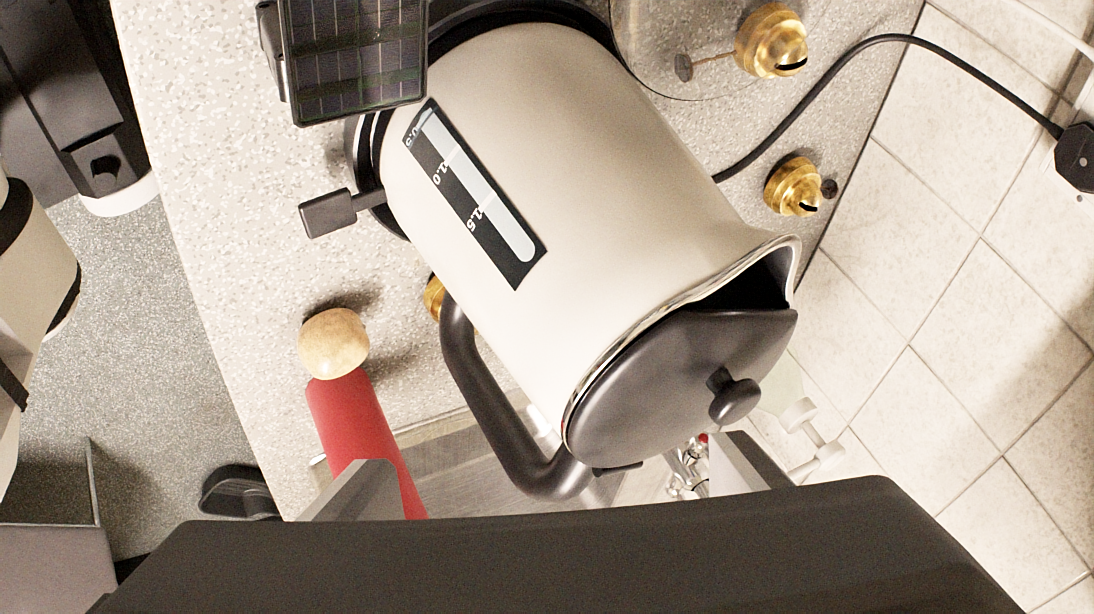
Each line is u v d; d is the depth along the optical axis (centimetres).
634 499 108.1
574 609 6.2
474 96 32.8
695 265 26.6
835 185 65.3
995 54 49.0
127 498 196.6
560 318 27.8
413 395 60.7
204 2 29.9
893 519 6.8
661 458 99.9
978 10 49.0
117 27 28.5
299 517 11.2
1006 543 58.5
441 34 35.8
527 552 7.3
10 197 60.8
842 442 79.3
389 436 50.6
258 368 49.4
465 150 32.0
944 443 64.6
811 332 80.3
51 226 67.0
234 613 6.3
